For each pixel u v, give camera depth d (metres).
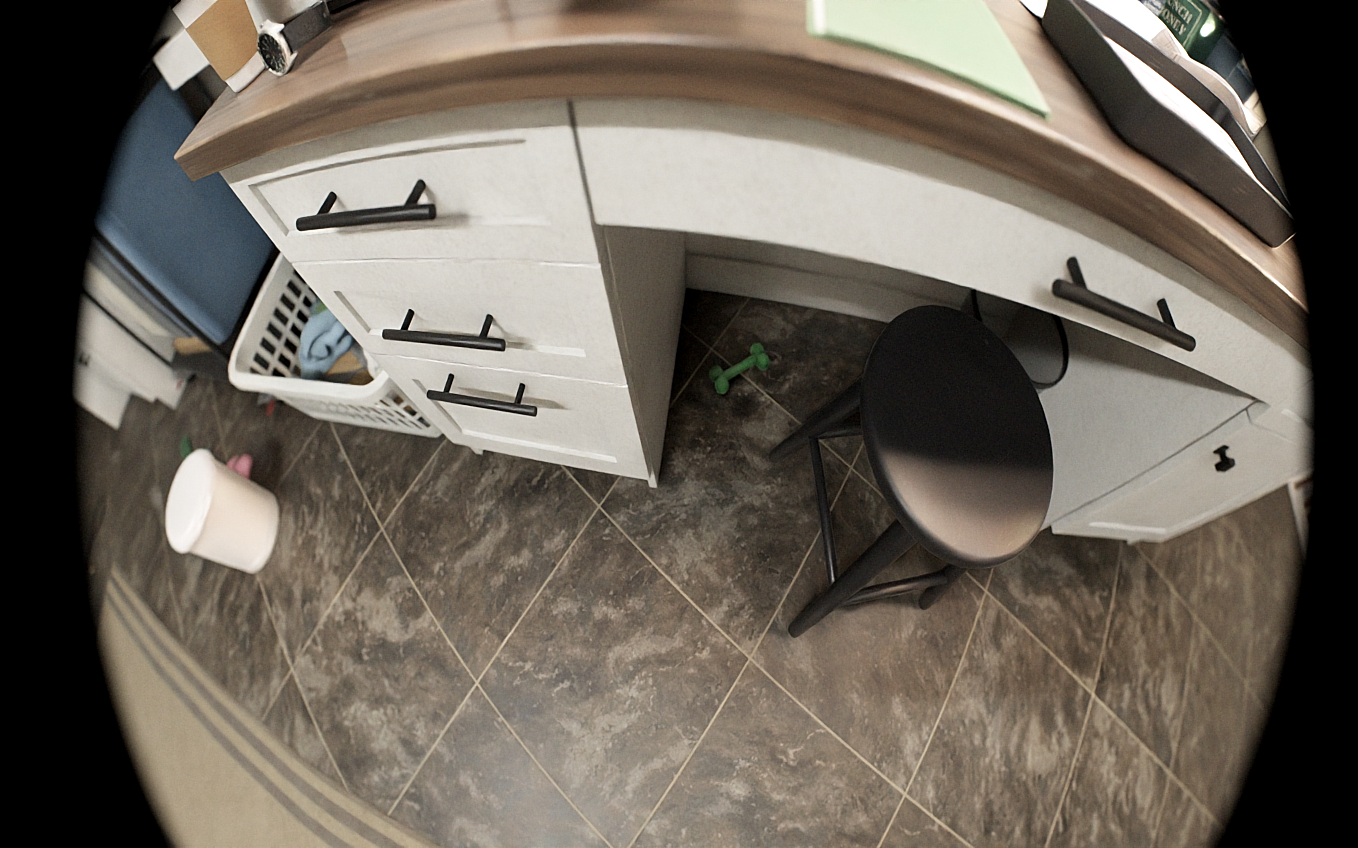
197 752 0.589
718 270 1.009
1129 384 0.549
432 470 0.901
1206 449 0.379
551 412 0.636
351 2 0.264
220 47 0.187
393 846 0.600
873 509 0.869
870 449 0.446
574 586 0.816
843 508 0.871
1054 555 0.814
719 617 0.796
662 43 0.179
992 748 0.675
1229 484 0.446
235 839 0.532
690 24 0.181
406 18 0.218
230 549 0.688
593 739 0.712
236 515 0.698
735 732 0.719
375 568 0.814
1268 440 0.312
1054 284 0.238
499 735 0.706
